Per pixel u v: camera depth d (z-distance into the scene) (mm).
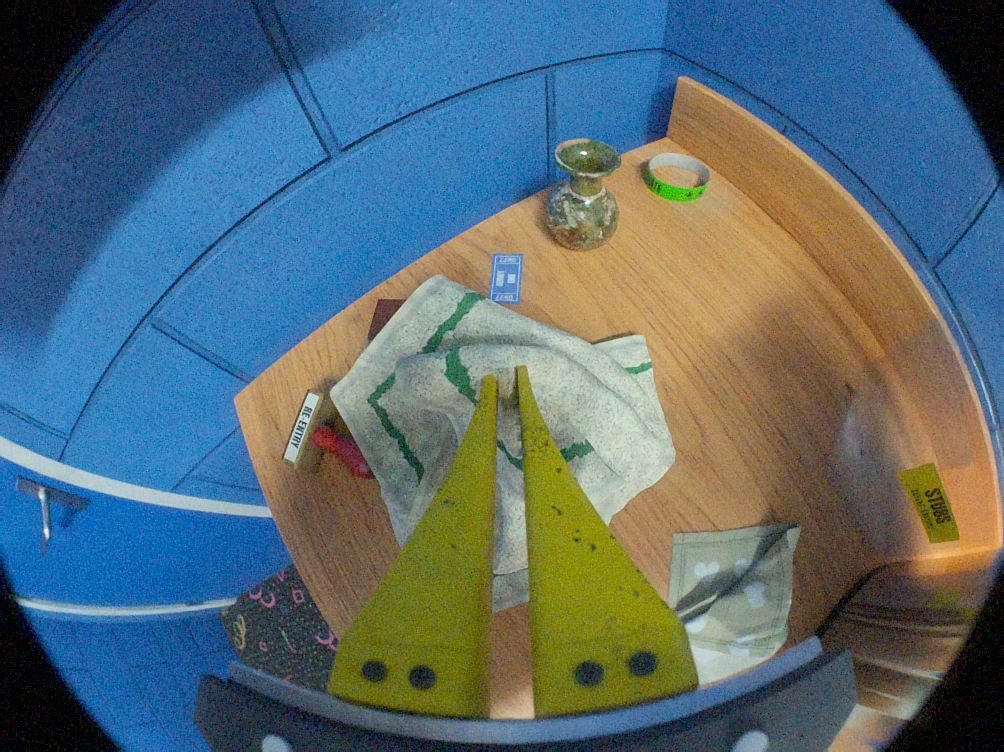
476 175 314
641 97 324
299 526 230
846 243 218
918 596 73
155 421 258
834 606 156
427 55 184
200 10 59
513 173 338
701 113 279
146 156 110
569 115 305
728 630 156
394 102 205
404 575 61
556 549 64
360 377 225
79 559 237
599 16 204
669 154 310
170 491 342
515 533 166
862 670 74
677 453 225
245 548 692
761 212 296
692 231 290
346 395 229
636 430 179
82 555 243
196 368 264
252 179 184
